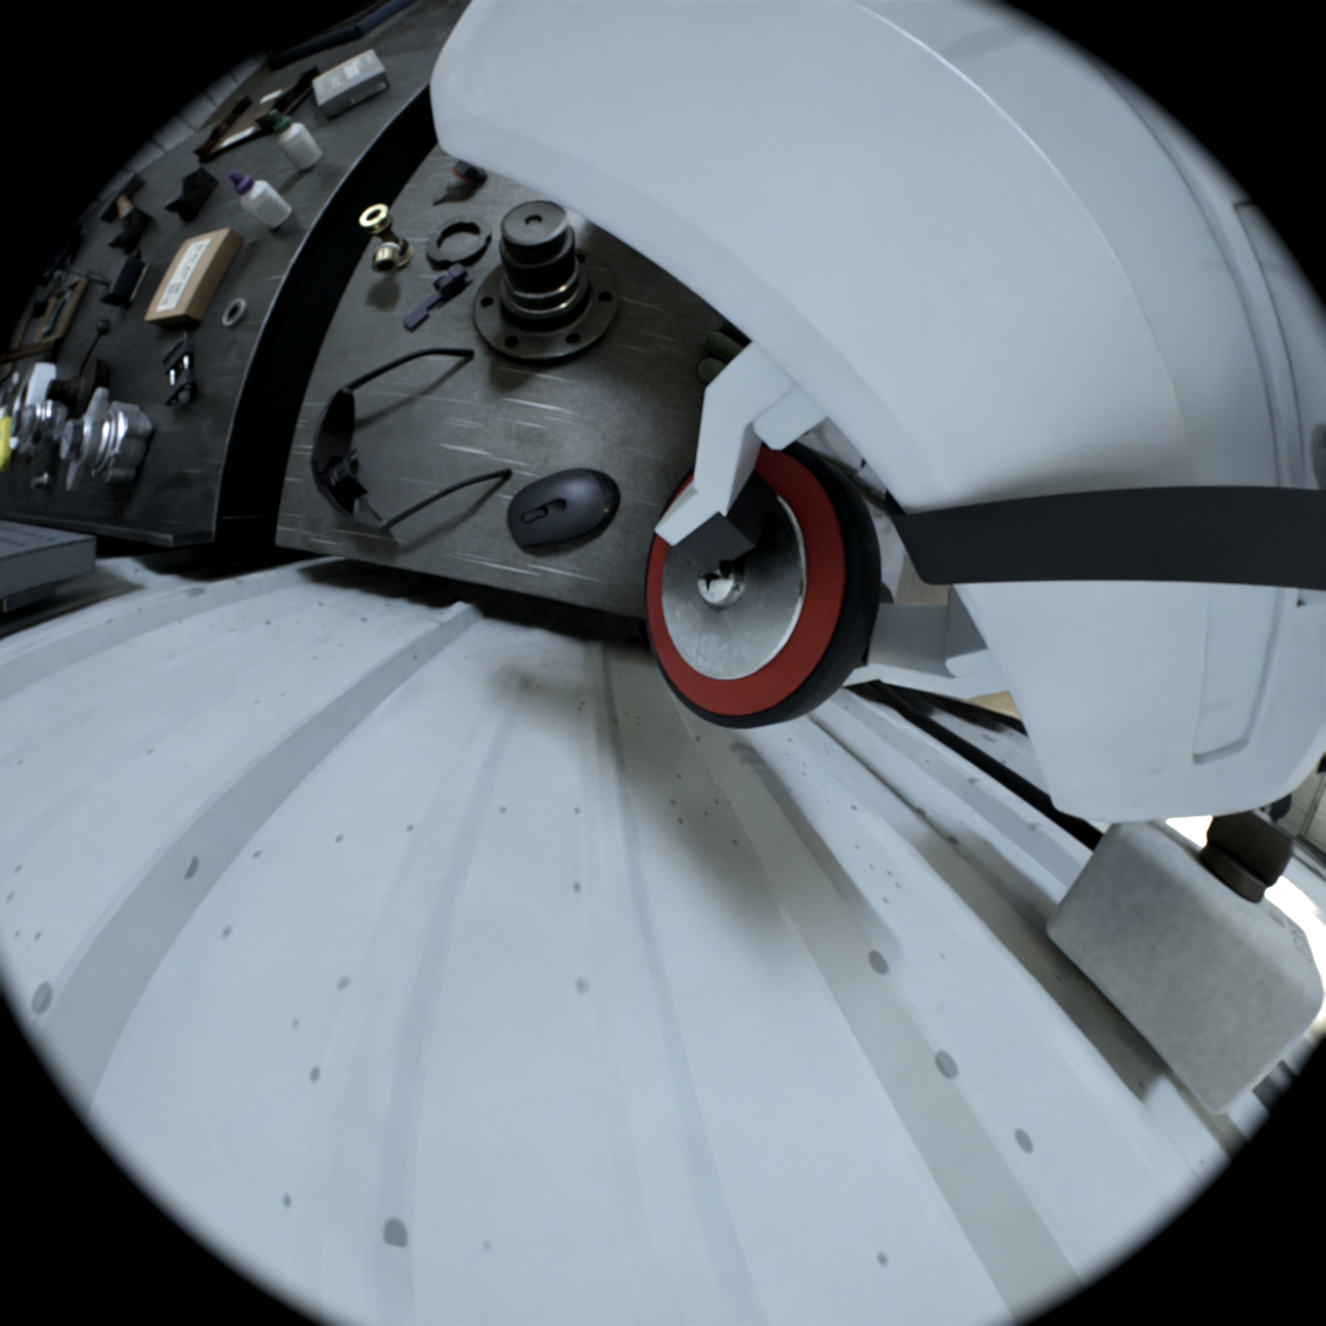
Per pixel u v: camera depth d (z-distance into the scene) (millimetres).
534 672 322
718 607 96
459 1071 58
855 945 112
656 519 363
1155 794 52
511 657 338
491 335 268
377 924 86
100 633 95
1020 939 133
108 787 54
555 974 96
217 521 235
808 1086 72
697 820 193
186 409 177
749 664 89
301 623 262
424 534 326
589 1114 58
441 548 333
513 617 475
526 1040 73
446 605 444
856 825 222
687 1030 88
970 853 206
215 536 238
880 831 215
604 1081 67
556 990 91
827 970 113
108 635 102
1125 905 79
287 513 284
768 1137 57
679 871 155
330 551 308
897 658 82
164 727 95
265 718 144
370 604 364
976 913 153
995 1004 97
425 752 177
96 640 91
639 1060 73
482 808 154
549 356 285
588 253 255
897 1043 78
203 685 137
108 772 57
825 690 80
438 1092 51
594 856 147
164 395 156
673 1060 76
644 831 174
